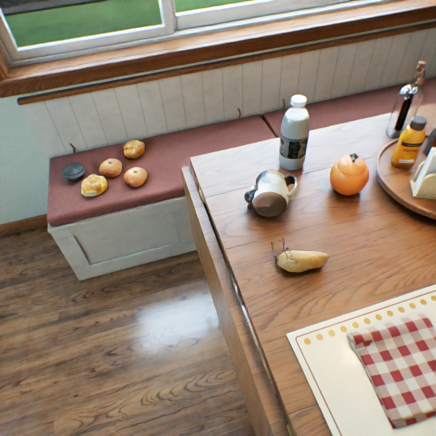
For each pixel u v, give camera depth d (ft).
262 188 3.105
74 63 5.012
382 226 3.144
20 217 6.513
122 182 5.233
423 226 3.120
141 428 4.408
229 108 6.059
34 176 6.008
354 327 2.527
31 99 5.011
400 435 2.079
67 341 5.213
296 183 3.190
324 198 3.410
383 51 6.122
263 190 3.086
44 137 5.503
